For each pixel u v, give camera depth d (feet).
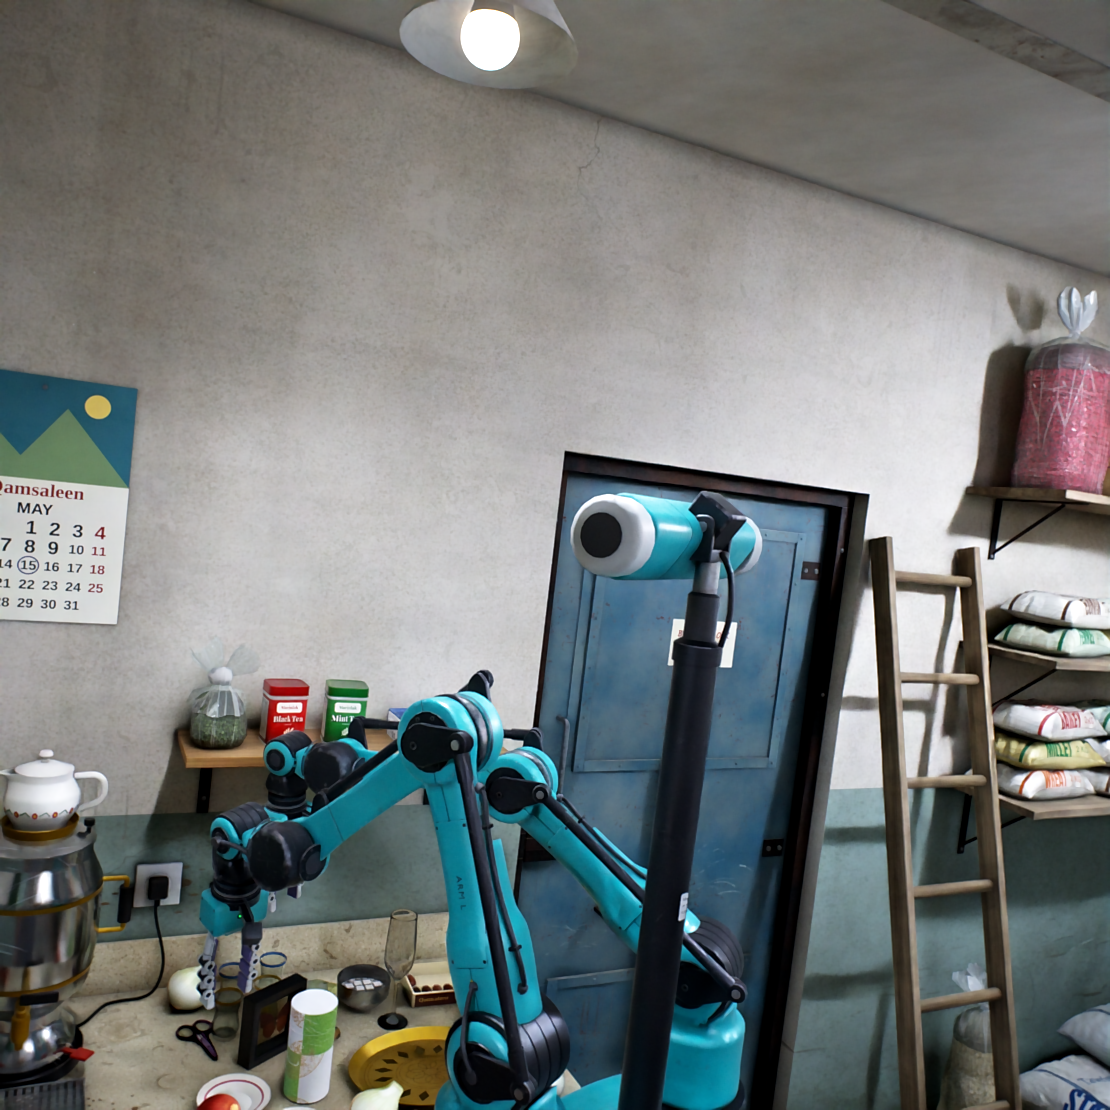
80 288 5.420
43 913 4.780
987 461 8.656
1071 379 7.930
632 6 5.206
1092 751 8.459
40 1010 4.904
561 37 3.707
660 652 7.717
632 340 6.970
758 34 5.351
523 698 6.895
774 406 7.577
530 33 3.836
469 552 6.598
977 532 8.696
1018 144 6.390
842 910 8.468
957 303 8.298
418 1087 5.250
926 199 7.586
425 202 6.213
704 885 8.170
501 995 3.110
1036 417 8.112
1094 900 10.004
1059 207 7.436
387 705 6.460
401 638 6.453
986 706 8.193
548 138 6.530
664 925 3.559
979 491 8.431
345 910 6.485
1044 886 9.630
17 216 5.253
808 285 7.596
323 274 5.985
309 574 6.143
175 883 5.951
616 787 7.684
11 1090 4.803
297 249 5.902
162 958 5.910
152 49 5.449
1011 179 6.993
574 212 6.669
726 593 7.936
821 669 8.287
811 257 7.580
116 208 5.456
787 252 7.476
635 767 7.702
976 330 8.429
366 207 6.055
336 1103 5.056
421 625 6.504
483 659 6.728
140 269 5.541
